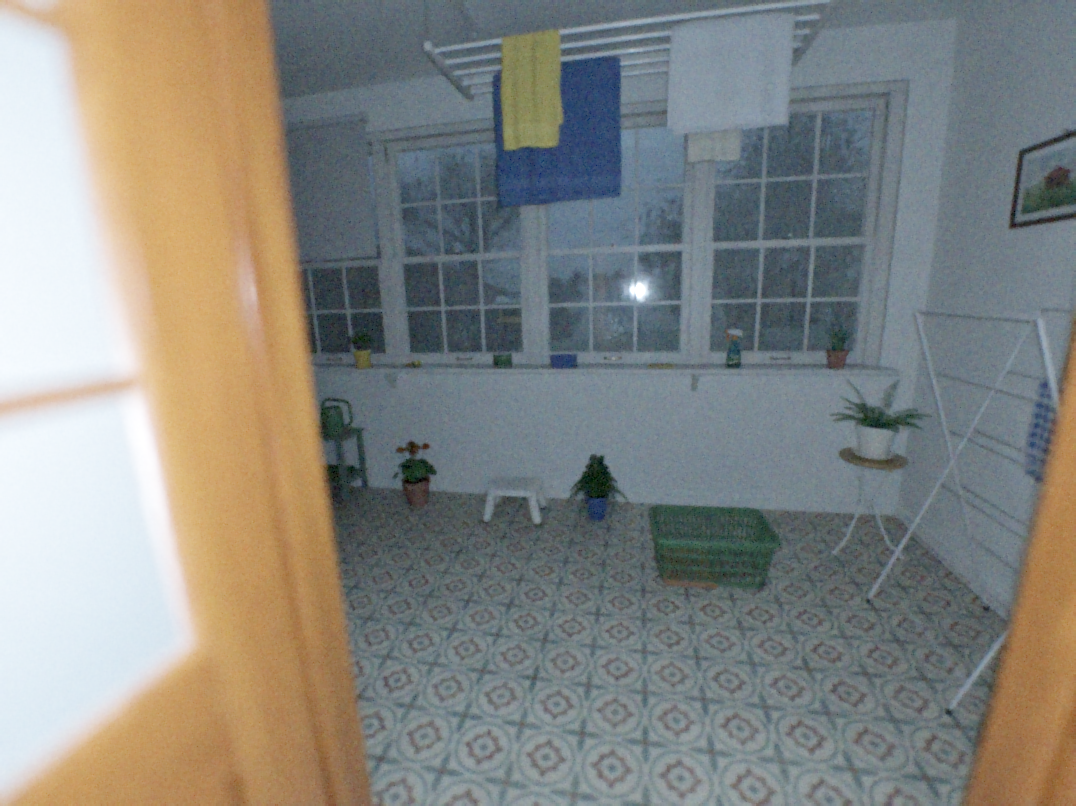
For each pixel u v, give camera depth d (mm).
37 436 354
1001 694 600
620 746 1445
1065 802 494
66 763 358
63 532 372
